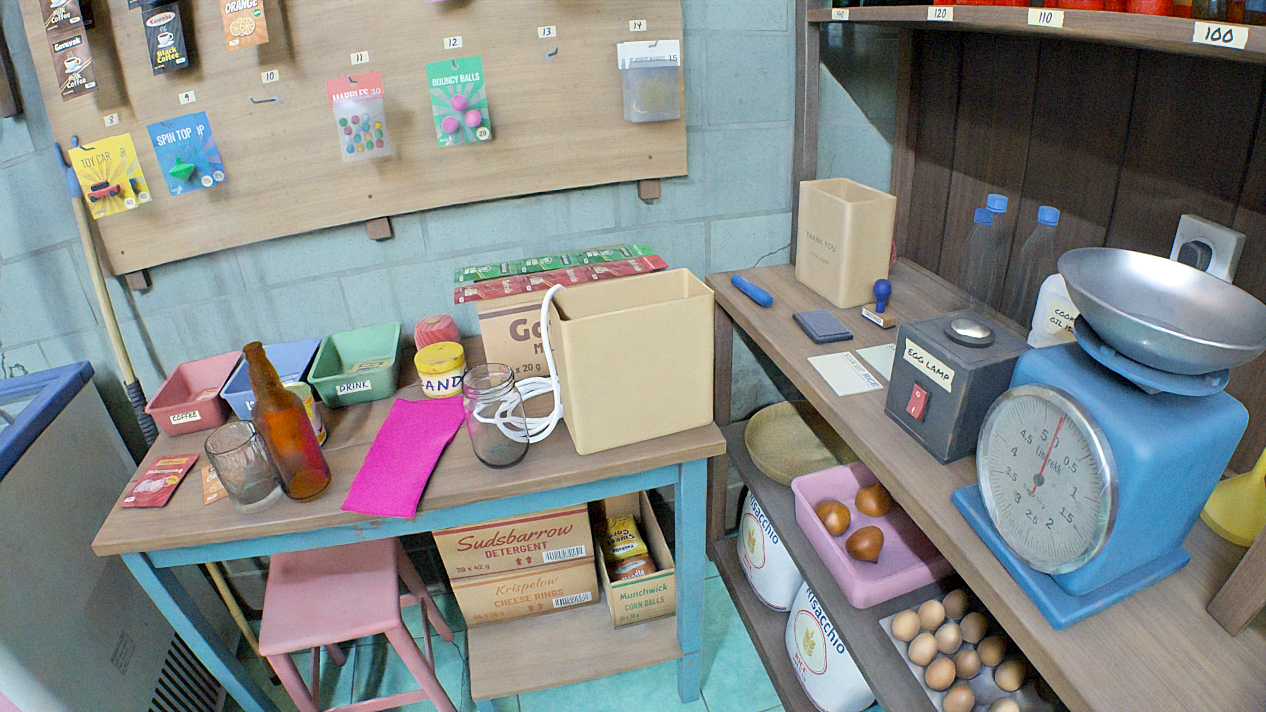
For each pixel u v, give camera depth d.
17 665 0.568
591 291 0.798
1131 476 0.359
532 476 0.765
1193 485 0.382
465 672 1.268
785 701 1.131
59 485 0.762
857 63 1.076
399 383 0.992
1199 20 0.330
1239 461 0.546
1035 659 0.425
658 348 0.757
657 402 0.796
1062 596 0.437
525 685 1.023
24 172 0.764
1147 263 0.450
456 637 1.357
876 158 1.186
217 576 1.075
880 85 1.108
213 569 1.067
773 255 1.240
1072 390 0.421
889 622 0.807
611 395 0.768
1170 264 0.436
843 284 0.983
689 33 0.985
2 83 0.666
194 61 0.766
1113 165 0.680
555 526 1.045
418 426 0.872
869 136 1.158
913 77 1.032
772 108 1.085
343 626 0.901
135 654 0.848
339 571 1.010
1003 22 0.542
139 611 0.900
